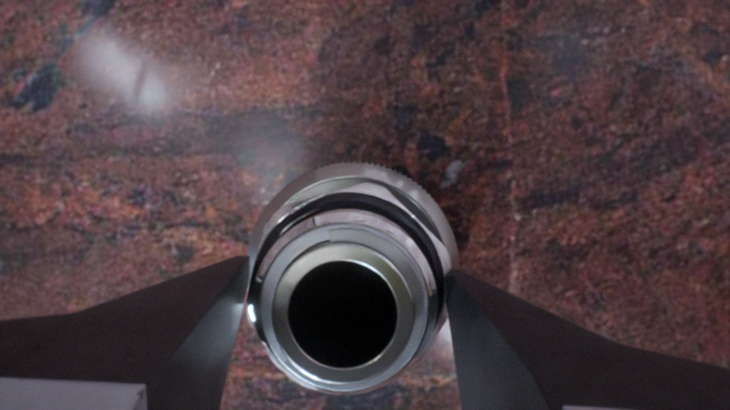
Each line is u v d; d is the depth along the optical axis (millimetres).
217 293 89
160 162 161
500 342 80
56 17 159
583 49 158
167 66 160
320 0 158
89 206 162
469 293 101
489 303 96
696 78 158
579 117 159
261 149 161
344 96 160
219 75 160
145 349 65
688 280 161
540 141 160
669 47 158
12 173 162
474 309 96
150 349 65
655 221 160
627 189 160
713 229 160
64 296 163
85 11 159
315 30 159
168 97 160
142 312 78
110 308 78
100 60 160
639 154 160
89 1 159
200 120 160
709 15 157
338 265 162
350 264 162
